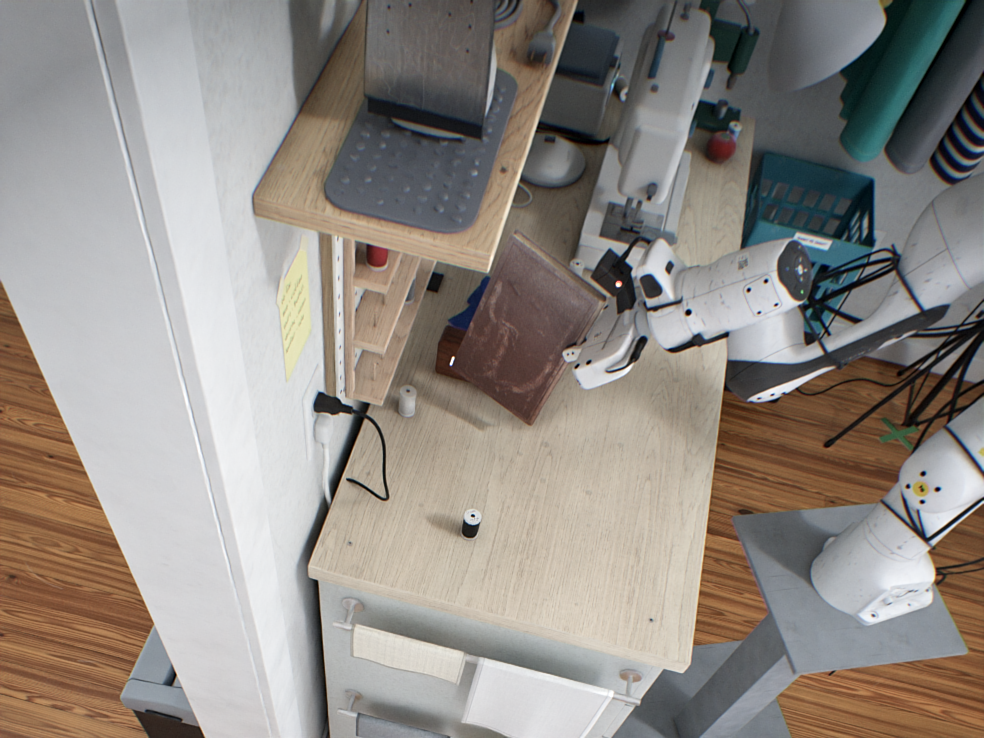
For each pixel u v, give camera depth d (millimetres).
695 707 1990
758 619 2294
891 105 1752
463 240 705
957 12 1609
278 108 714
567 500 1311
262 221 745
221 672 1170
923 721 2201
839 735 2158
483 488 1305
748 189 2379
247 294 755
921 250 900
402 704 1592
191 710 1617
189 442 728
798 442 2604
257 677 1168
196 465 755
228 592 955
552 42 827
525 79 819
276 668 1199
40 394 2400
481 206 727
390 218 703
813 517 1515
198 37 550
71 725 1972
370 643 1284
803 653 1383
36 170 522
